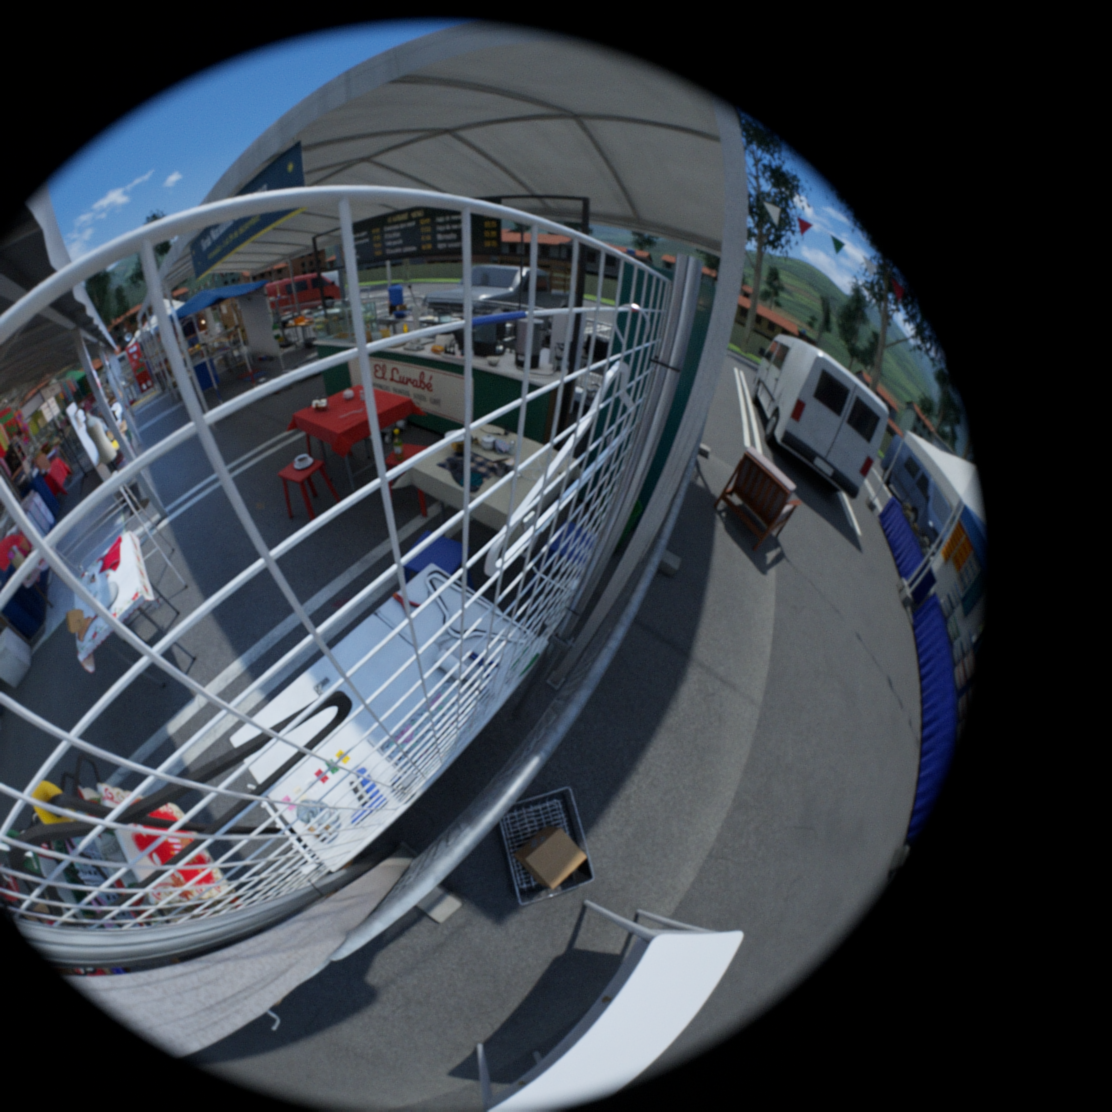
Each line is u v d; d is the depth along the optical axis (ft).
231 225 3.439
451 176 6.796
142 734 4.959
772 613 6.085
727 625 6.080
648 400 1.388
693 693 5.242
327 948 0.841
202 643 6.464
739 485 7.885
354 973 2.502
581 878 3.282
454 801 4.560
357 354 0.281
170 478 11.380
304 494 7.879
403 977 2.503
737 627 6.007
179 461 12.282
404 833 4.239
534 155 4.420
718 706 4.960
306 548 8.152
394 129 3.120
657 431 1.455
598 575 2.391
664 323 1.134
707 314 3.632
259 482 10.263
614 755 4.773
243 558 8.060
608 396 6.387
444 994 2.250
